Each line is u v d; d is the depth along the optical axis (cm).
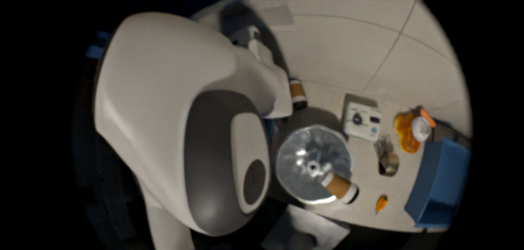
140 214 101.2
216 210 6.3
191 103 6.1
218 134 6.4
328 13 15.5
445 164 23.9
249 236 158.0
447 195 20.6
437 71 11.3
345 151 38.2
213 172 6.2
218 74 7.6
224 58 7.8
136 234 104.9
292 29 23.0
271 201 147.0
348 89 44.7
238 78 9.8
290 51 32.5
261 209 151.7
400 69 19.9
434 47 7.7
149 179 5.1
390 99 37.1
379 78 28.6
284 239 68.6
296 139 46.6
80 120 52.9
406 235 75.5
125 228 89.3
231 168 6.5
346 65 30.2
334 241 57.2
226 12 27.2
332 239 57.8
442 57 7.5
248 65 11.2
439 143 21.6
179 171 5.8
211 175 6.2
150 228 10.3
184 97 5.9
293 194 42.1
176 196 5.7
